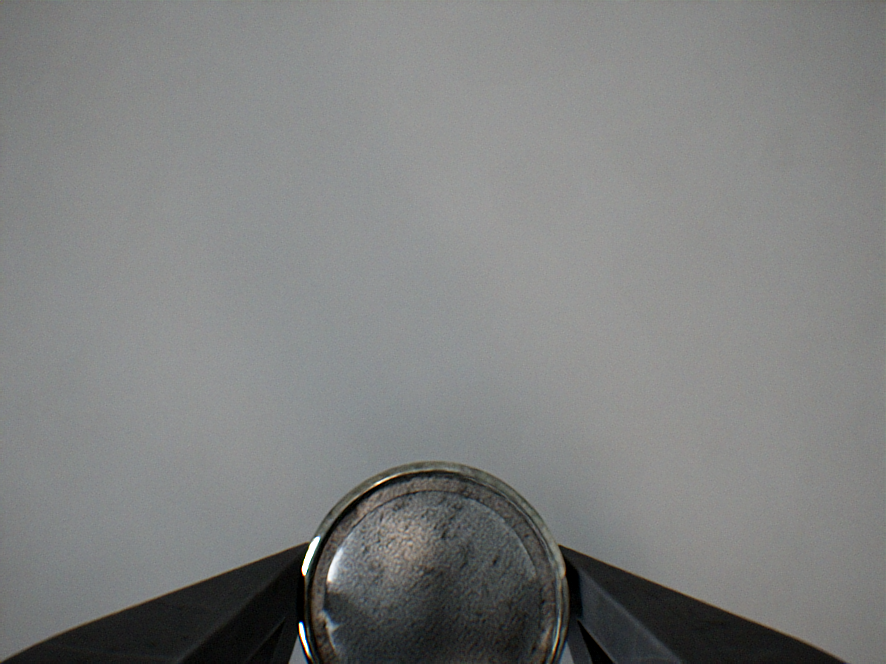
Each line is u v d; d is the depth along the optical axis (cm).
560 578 11.7
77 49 21.3
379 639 11.4
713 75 21.4
